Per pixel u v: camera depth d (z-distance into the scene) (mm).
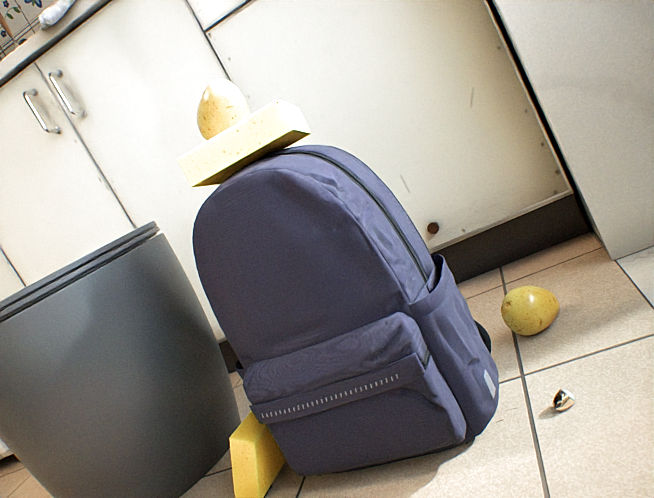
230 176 677
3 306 702
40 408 730
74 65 1161
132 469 811
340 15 999
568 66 836
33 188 1285
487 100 981
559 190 998
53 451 759
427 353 621
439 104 1004
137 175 1205
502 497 559
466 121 1001
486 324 929
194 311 884
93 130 1198
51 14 1081
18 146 1259
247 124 641
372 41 999
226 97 685
